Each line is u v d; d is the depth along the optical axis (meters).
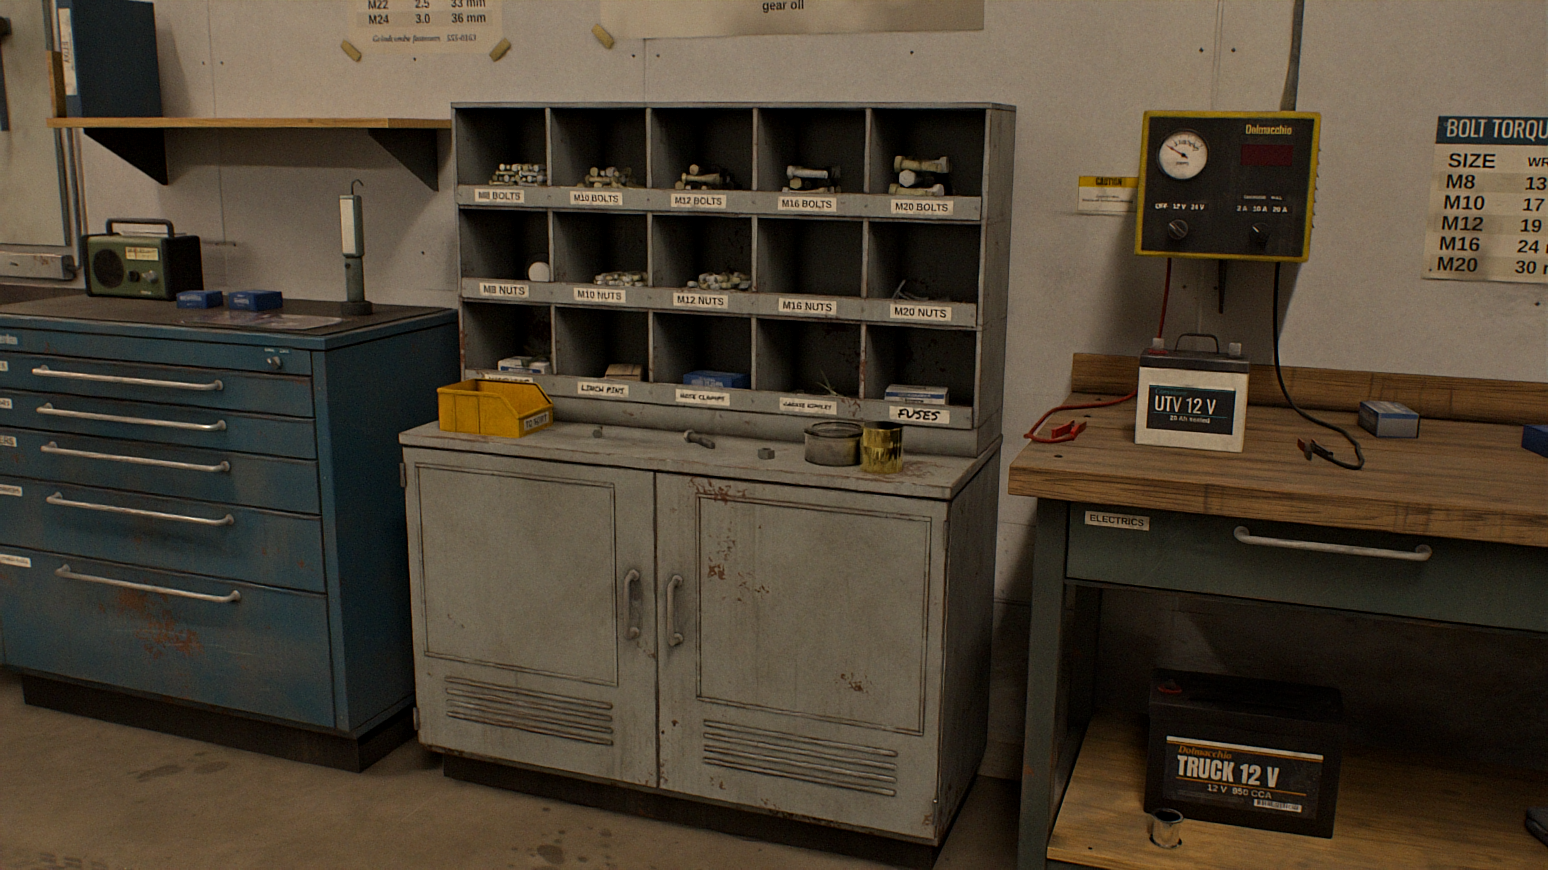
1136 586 2.171
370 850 2.700
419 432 2.797
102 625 3.137
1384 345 2.601
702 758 2.701
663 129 2.767
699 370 2.916
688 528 2.606
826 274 2.904
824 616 2.544
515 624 2.792
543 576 2.744
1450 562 1.990
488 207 2.878
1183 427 2.261
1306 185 2.323
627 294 2.801
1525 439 2.288
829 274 2.901
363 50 3.250
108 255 3.324
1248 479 2.067
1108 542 2.162
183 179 3.518
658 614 2.668
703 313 2.755
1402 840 2.334
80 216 3.645
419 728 2.935
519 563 2.758
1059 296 2.798
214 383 2.856
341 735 2.978
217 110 3.440
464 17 3.138
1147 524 2.134
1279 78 2.570
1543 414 2.474
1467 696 2.677
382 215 3.327
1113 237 2.736
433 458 2.779
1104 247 2.746
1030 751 2.285
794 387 2.972
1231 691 2.422
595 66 3.052
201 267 3.368
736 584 2.595
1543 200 2.452
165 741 3.169
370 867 2.637
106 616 3.126
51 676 3.264
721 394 2.773
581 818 2.839
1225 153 2.358
